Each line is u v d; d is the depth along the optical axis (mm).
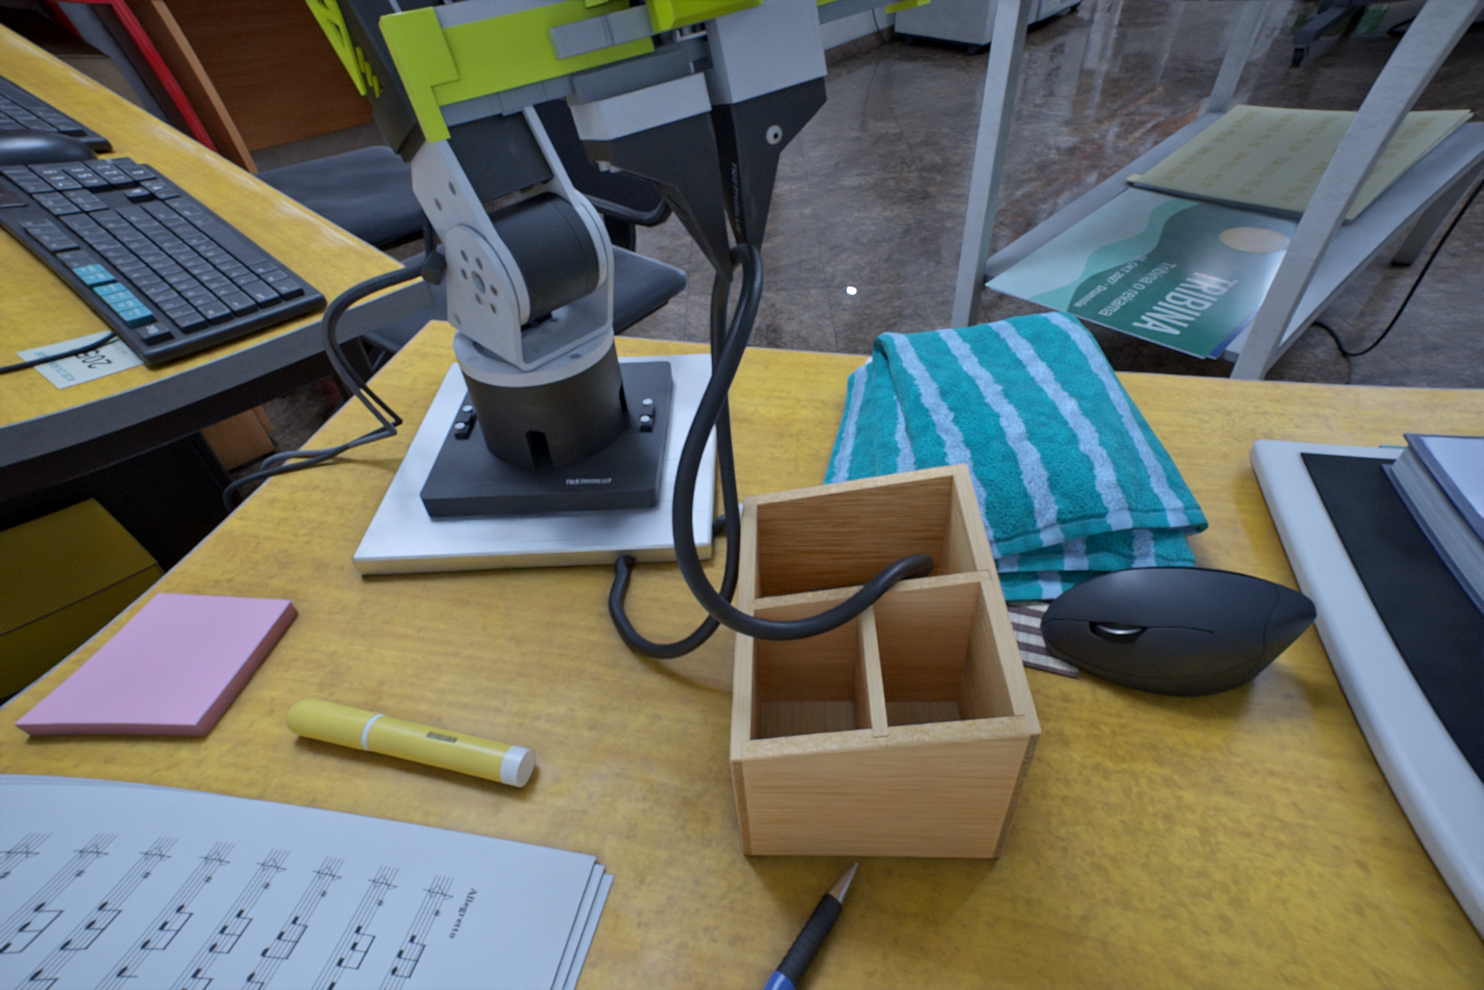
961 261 1618
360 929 327
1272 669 399
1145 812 349
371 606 457
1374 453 482
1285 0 4027
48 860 362
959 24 3816
